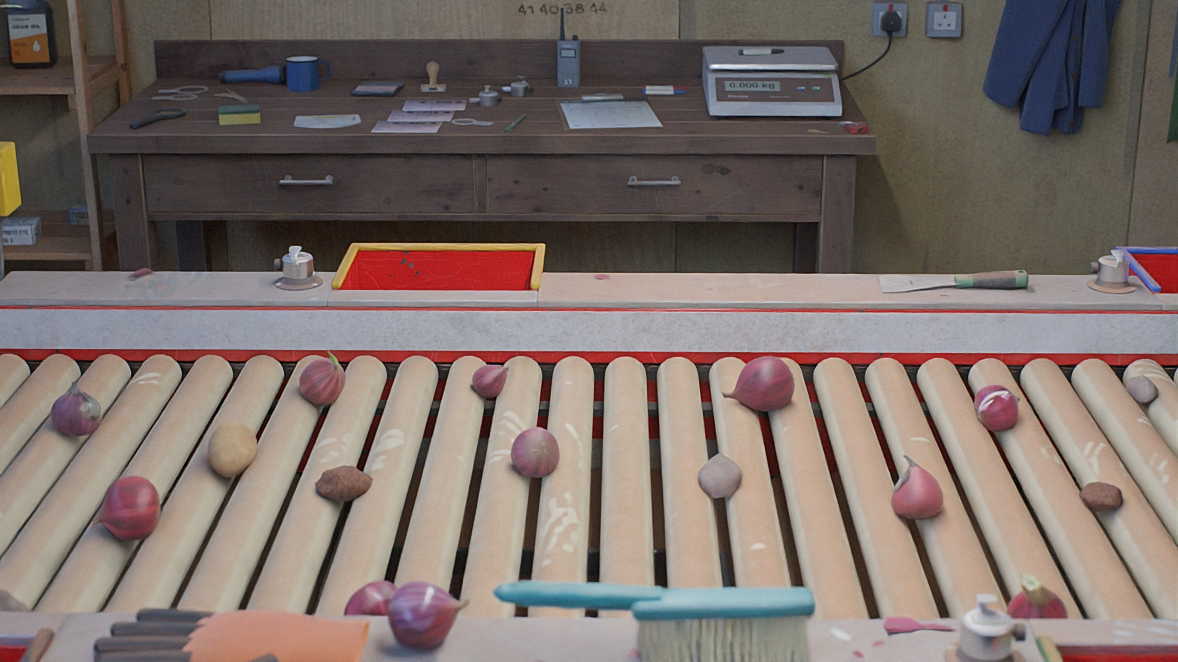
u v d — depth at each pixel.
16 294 2.468
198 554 2.272
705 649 1.528
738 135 3.836
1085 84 4.262
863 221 4.574
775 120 3.973
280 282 2.505
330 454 2.134
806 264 4.507
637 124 3.911
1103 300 2.438
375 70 4.429
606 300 2.440
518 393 2.325
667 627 1.507
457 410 2.269
